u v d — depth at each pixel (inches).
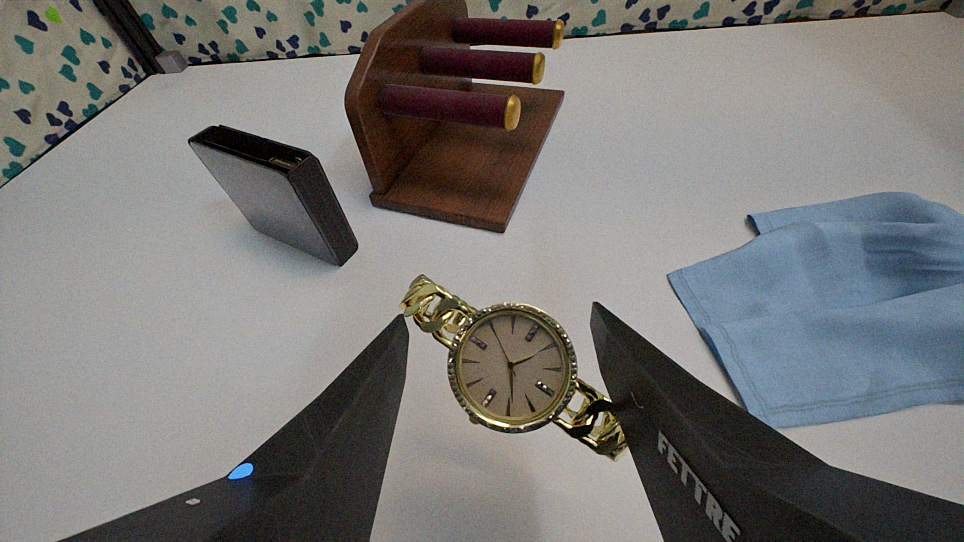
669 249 11.44
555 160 14.83
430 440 8.50
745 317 9.61
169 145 18.37
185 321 11.30
